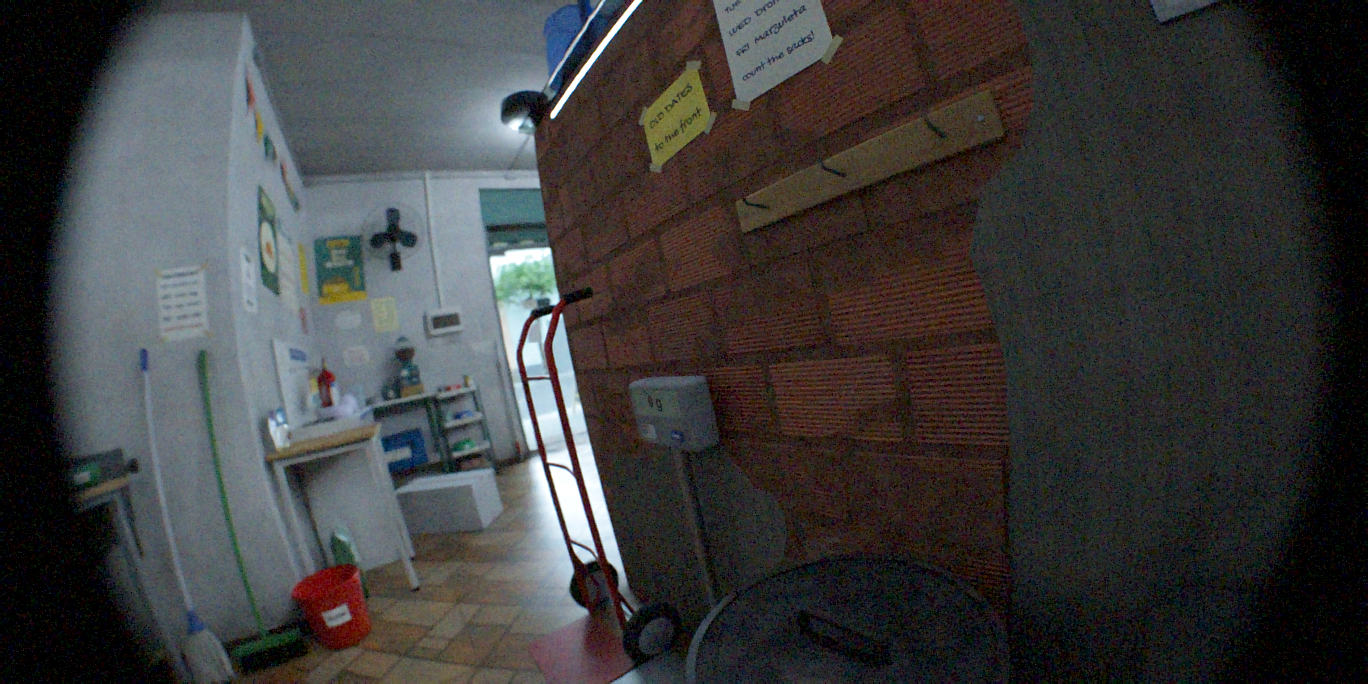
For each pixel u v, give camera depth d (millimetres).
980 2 382
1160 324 307
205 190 1193
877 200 550
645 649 1038
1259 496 231
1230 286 251
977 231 450
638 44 906
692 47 769
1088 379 371
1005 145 406
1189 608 237
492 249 3971
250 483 1212
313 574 1270
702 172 810
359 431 1687
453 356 3577
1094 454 369
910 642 378
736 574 928
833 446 673
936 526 538
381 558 1860
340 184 3060
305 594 1193
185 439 1072
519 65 2509
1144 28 262
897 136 491
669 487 1094
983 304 460
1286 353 213
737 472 867
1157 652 218
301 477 1685
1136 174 305
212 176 1212
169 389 1055
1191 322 283
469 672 1058
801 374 703
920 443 551
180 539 986
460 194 3768
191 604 952
